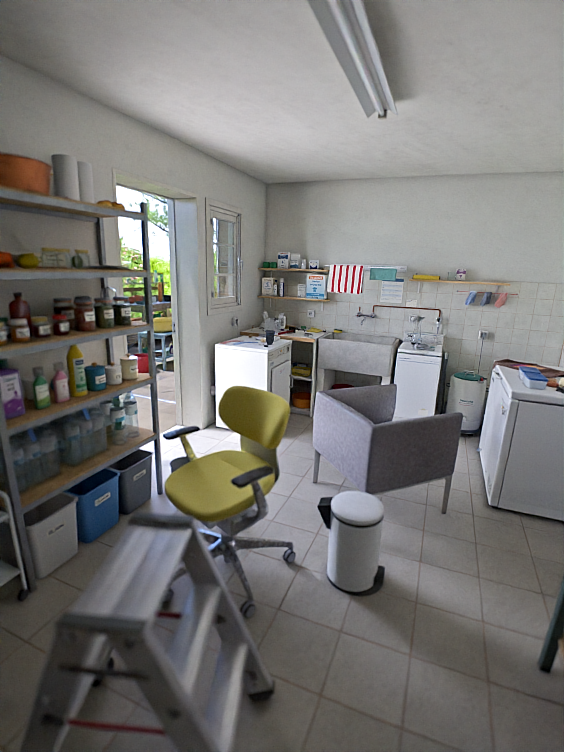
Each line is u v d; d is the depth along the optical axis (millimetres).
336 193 4160
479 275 3834
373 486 2246
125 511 2458
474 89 1969
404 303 4157
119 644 850
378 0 1339
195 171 3206
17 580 1908
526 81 1851
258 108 2331
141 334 5921
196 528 1236
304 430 3893
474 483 2984
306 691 1449
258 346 3610
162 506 2575
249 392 2079
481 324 3923
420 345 3746
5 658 1515
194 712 918
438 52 1650
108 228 2467
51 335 1898
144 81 2008
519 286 3718
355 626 1734
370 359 3882
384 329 4300
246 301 4342
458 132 2590
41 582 1905
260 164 3604
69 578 1941
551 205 3476
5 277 1556
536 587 1973
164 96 2189
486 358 3979
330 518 1949
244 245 4136
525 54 1620
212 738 951
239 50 1698
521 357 3854
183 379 3763
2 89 1771
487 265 3787
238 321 4102
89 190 2054
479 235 3752
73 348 2005
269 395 2006
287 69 1854
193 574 1267
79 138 2185
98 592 953
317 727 1327
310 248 4406
